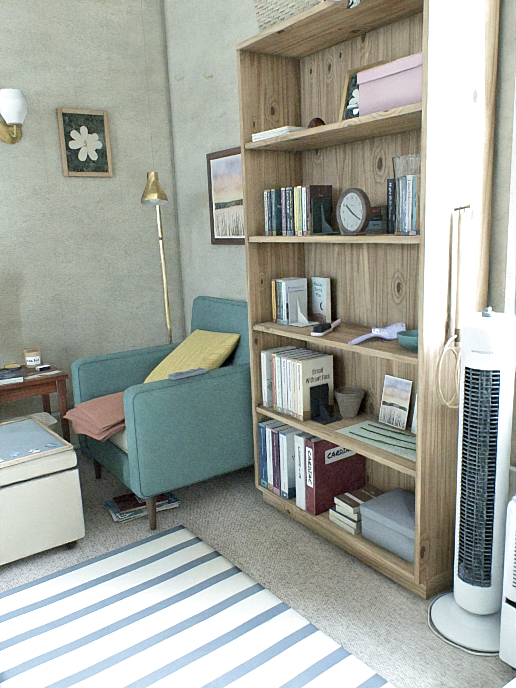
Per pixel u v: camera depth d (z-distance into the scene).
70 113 2.976
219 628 1.760
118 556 2.161
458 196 1.656
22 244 2.951
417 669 1.577
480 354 1.527
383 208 1.930
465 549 1.657
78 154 3.029
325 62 2.208
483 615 1.703
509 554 1.475
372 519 2.015
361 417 2.264
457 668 1.575
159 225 3.157
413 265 2.012
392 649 1.654
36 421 2.460
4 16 2.757
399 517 1.951
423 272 1.625
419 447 1.735
